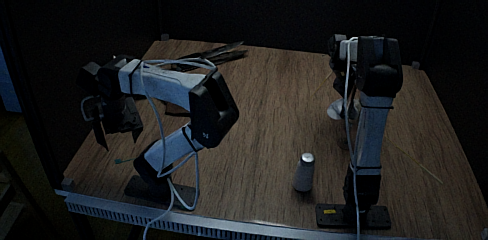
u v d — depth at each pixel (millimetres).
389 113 1330
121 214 940
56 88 944
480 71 1106
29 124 832
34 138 860
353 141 1196
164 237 1850
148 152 868
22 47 774
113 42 1268
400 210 969
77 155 1086
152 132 1190
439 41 1461
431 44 1530
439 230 913
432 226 924
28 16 777
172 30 1703
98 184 1001
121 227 1879
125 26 1351
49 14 860
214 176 1051
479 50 1120
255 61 1586
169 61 756
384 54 822
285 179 1053
